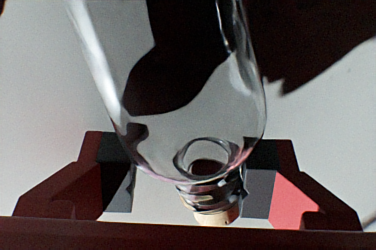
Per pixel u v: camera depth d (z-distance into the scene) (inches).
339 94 6.87
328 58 6.49
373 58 6.62
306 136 7.21
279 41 6.21
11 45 5.61
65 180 5.32
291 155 5.89
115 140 6.00
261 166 5.71
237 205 6.35
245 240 4.29
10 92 5.95
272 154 5.90
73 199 5.40
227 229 4.43
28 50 5.69
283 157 5.85
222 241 4.27
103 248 4.15
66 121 6.34
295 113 6.93
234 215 6.33
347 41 6.39
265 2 5.87
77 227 4.35
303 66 6.49
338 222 4.94
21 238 4.19
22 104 6.08
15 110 6.11
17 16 5.43
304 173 5.62
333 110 7.02
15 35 5.55
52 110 6.20
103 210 6.02
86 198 5.61
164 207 7.53
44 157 6.60
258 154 5.89
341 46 6.42
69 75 5.97
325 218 4.97
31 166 6.65
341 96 6.90
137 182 7.15
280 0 5.89
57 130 6.39
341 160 7.63
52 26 5.57
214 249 4.19
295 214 5.52
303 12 6.03
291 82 6.61
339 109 7.03
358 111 7.12
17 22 5.47
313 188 5.38
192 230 4.39
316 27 6.19
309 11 6.04
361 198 8.25
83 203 5.59
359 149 7.57
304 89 6.71
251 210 5.98
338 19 6.18
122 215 7.48
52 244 4.16
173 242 4.23
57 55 5.79
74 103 6.20
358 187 8.07
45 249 4.11
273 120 6.93
